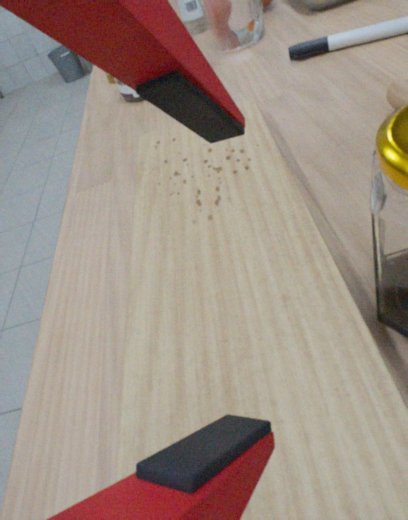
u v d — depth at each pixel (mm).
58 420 227
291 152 341
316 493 147
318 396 172
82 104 3206
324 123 356
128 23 60
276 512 147
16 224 2111
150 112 512
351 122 343
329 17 541
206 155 351
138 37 63
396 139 150
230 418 80
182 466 57
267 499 151
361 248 243
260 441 72
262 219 266
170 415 188
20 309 1583
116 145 474
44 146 2810
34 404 241
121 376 234
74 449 211
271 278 227
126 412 197
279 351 193
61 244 359
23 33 4015
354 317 192
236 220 274
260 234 256
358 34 438
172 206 312
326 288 210
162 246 281
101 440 210
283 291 218
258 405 178
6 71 4226
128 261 309
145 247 286
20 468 214
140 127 488
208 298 232
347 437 157
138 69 72
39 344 277
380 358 174
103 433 212
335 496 144
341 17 526
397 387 164
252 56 533
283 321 204
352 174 294
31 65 4208
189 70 73
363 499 141
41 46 4101
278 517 146
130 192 384
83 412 226
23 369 1345
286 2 656
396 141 149
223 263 248
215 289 235
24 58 4160
